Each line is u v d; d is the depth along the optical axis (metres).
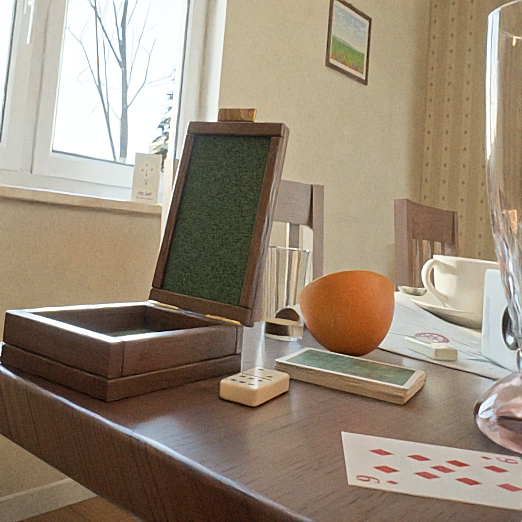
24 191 1.880
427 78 4.335
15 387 0.334
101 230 2.240
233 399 0.336
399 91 4.039
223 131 0.474
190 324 0.425
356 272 0.478
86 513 2.091
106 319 0.417
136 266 2.365
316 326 0.486
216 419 0.306
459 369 0.498
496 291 0.543
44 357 0.340
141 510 0.263
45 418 0.314
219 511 0.236
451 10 4.280
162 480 0.257
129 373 0.323
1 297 1.949
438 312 0.739
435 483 0.257
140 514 0.263
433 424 0.342
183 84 2.699
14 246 1.982
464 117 4.133
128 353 0.322
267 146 0.452
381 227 3.863
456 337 0.614
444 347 0.525
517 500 0.250
